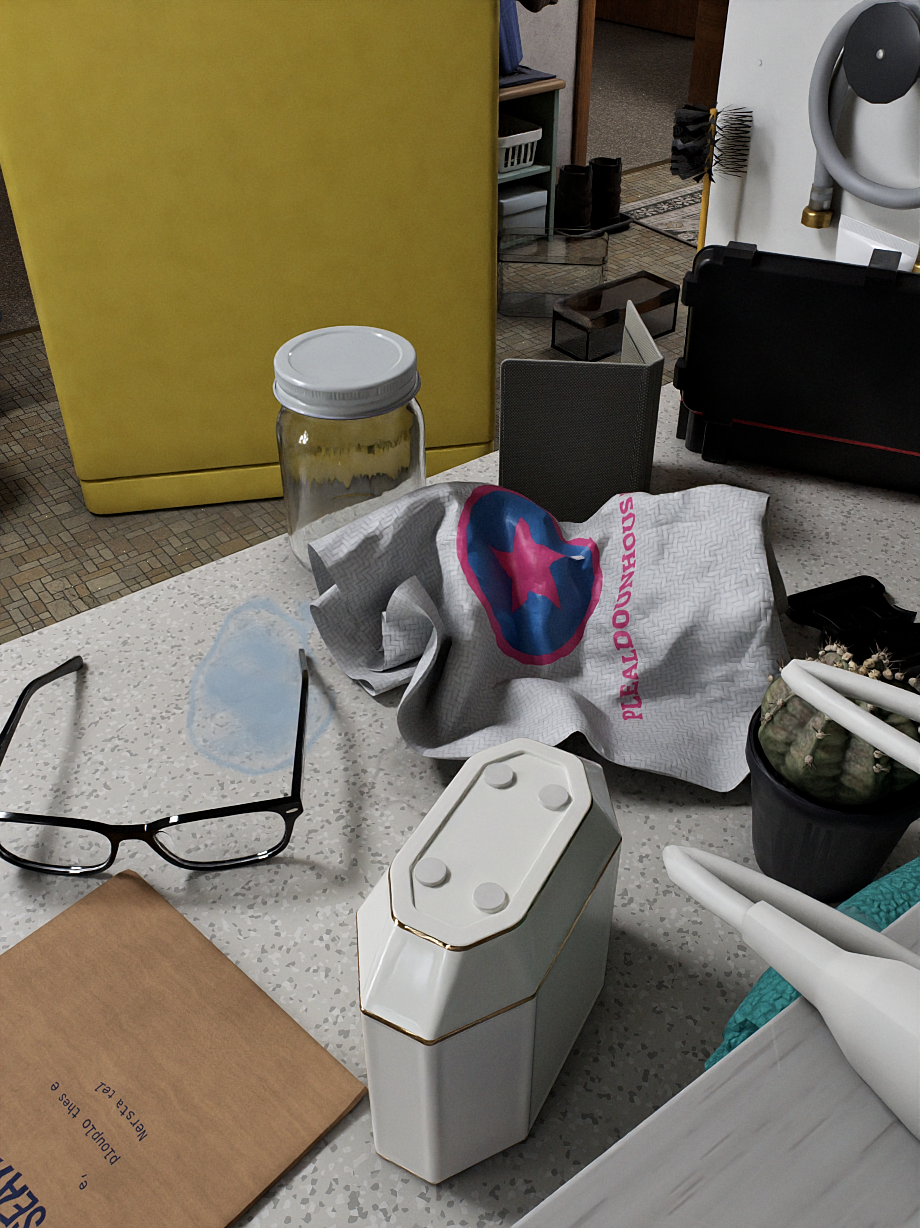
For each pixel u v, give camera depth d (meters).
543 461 0.659
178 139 1.849
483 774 0.388
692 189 3.714
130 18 1.735
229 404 2.139
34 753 0.545
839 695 0.242
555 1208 0.159
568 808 0.374
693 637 0.549
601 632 0.573
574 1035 0.422
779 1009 0.330
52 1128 0.398
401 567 0.583
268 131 1.866
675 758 0.517
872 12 1.114
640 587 0.565
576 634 0.584
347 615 0.587
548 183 3.260
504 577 0.581
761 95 1.353
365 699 0.574
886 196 1.220
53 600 2.035
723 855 0.496
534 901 0.346
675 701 0.562
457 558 0.564
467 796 0.380
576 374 0.623
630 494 0.591
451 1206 0.380
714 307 0.670
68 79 1.769
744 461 0.753
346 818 0.513
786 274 0.640
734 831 0.506
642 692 0.563
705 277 0.659
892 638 0.594
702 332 0.683
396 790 0.526
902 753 0.227
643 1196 0.161
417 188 1.964
